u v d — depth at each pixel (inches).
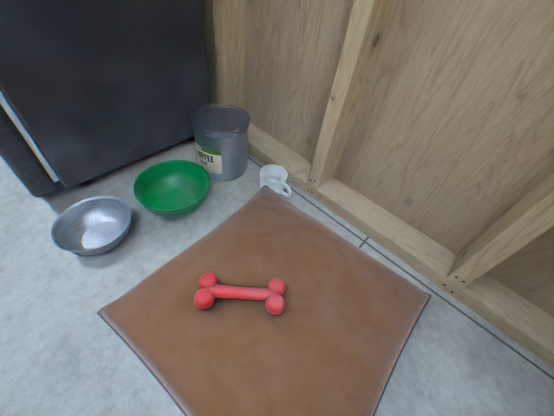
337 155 28.16
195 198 28.65
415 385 18.80
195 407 14.57
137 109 26.75
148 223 25.98
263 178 28.83
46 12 18.30
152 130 29.29
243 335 16.07
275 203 24.81
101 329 19.27
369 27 18.31
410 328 19.29
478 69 17.73
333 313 17.68
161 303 17.53
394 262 25.67
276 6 25.94
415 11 18.59
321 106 27.86
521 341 21.19
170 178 29.23
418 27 18.90
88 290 21.06
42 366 17.46
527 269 21.52
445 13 17.54
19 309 19.64
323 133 25.05
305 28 24.93
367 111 24.58
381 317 18.25
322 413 14.11
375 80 22.74
